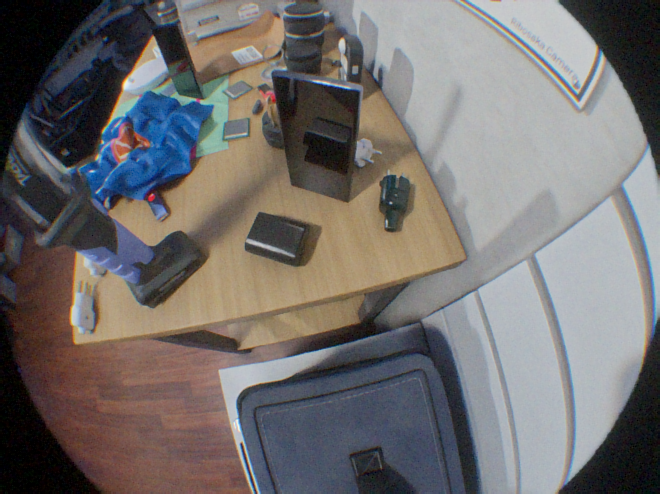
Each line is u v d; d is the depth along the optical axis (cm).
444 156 31.7
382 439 23.0
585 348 12.6
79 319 24.3
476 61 20.0
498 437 23.9
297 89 20.6
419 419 23.7
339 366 30.2
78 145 132.0
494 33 16.0
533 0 9.1
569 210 15.4
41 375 84.7
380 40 37.1
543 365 17.3
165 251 27.3
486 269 28.4
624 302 9.2
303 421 23.9
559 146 14.7
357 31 44.4
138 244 22.5
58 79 180.7
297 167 30.9
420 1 23.1
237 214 33.3
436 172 34.7
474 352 29.1
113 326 27.4
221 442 86.5
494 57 17.6
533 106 15.9
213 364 99.0
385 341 50.4
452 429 23.2
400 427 23.4
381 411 24.2
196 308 28.8
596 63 7.3
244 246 28.7
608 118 9.1
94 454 72.9
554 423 14.9
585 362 12.5
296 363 48.8
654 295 6.0
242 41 51.2
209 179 35.5
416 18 25.6
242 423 23.7
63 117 125.8
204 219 33.1
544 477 13.6
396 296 65.9
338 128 23.3
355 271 30.6
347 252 31.5
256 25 53.6
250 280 30.2
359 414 24.2
